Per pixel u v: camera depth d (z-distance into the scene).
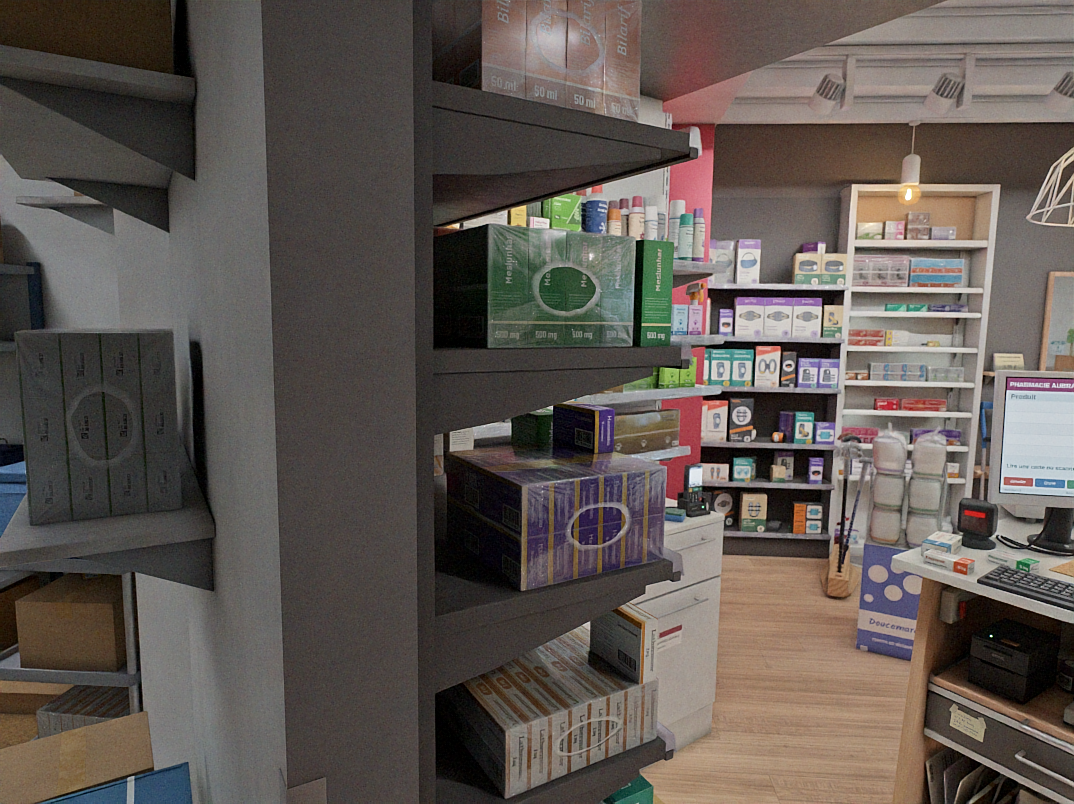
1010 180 4.483
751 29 1.991
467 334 0.697
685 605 2.389
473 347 0.678
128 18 0.895
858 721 2.713
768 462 4.792
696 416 3.800
